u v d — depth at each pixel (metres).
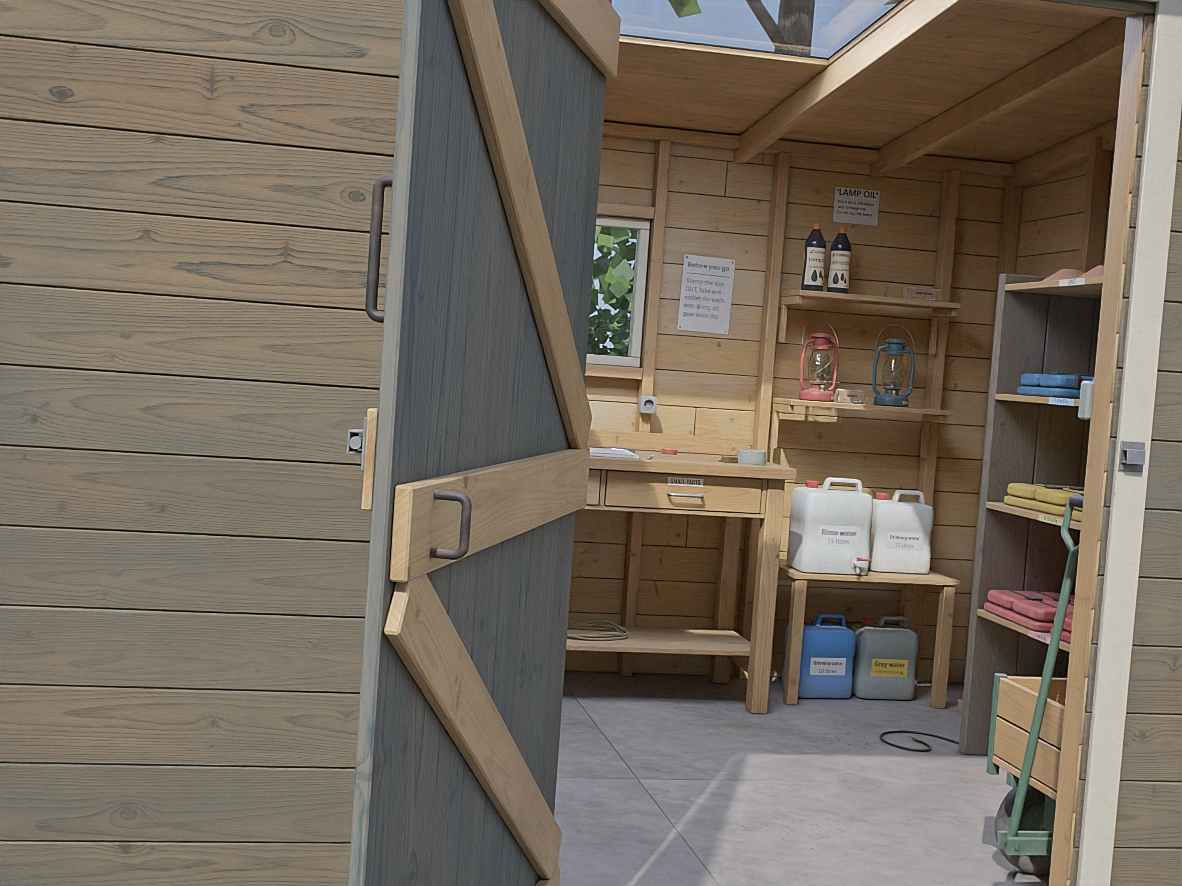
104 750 2.626
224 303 2.613
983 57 4.636
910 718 5.436
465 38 1.761
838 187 5.920
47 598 2.590
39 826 2.613
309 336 2.645
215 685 2.655
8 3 2.513
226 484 2.635
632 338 5.774
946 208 5.951
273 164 2.614
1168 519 2.997
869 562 5.718
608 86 5.194
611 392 5.801
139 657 2.626
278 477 2.651
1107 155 5.337
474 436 1.992
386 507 1.657
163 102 2.571
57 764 2.615
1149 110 2.913
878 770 4.672
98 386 2.582
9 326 2.547
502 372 2.113
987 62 4.685
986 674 4.942
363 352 2.665
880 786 4.488
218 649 2.652
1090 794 2.988
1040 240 5.832
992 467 4.895
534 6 2.125
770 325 5.834
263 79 2.600
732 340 5.882
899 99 5.161
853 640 5.667
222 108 2.590
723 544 5.780
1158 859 3.045
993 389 4.891
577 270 2.570
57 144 2.543
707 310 5.851
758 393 5.881
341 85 2.627
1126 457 2.949
